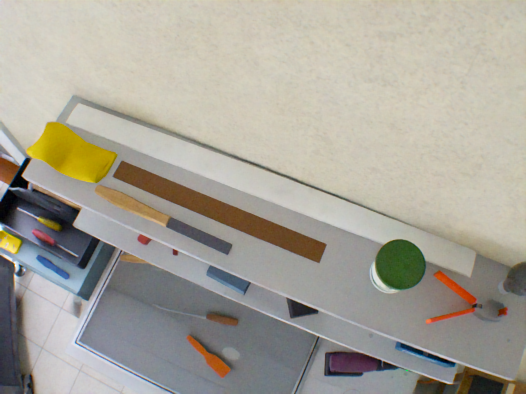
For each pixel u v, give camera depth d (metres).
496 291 0.768
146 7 0.566
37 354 2.092
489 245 0.750
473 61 0.425
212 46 0.590
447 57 0.437
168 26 0.586
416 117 0.546
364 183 0.751
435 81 0.476
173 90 0.737
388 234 0.800
